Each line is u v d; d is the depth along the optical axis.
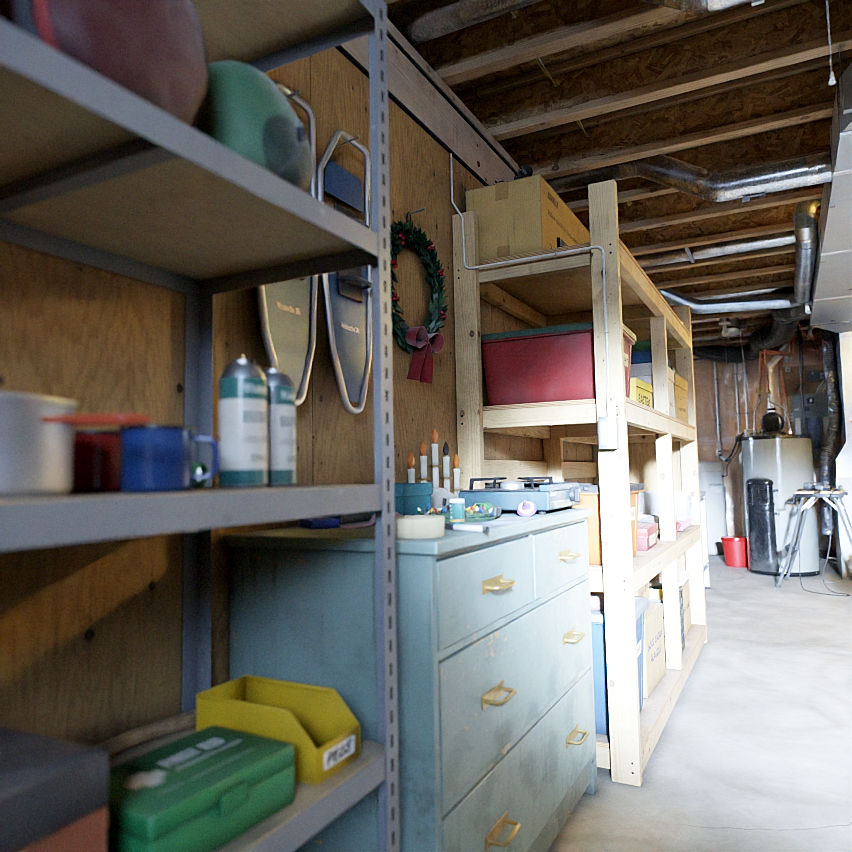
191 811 0.793
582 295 2.985
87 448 0.873
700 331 7.579
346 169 1.931
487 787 1.373
